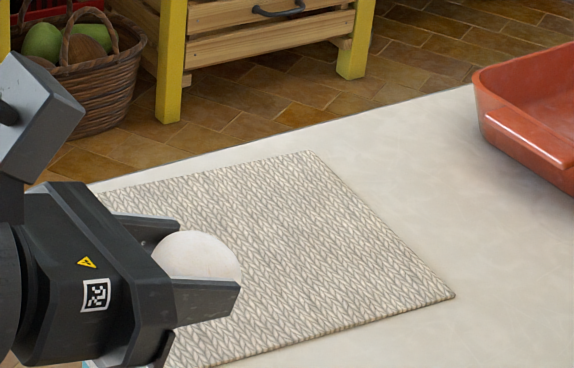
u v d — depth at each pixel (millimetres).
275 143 1012
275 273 857
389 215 939
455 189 981
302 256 878
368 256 886
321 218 921
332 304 834
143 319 568
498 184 994
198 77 2741
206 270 638
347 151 1013
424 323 832
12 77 524
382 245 899
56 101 510
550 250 921
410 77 2849
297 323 813
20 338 566
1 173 523
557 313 856
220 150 996
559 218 960
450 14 3178
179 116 2562
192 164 972
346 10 2691
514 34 3116
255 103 2667
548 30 3166
